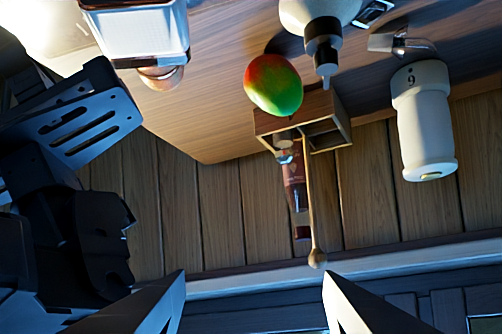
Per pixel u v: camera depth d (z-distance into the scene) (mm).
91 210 267
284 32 596
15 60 273
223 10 549
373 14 570
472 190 839
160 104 748
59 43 574
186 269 1083
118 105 283
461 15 593
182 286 149
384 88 753
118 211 282
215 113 790
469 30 624
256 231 1014
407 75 688
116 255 263
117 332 107
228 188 1053
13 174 276
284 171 836
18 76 277
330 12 369
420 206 874
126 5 399
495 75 743
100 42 445
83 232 255
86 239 253
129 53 462
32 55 606
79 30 554
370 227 909
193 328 1170
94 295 246
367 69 695
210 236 1063
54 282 233
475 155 841
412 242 855
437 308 932
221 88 714
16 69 276
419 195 876
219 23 570
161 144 1142
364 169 923
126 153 1187
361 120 860
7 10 515
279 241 989
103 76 271
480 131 841
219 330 1138
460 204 850
